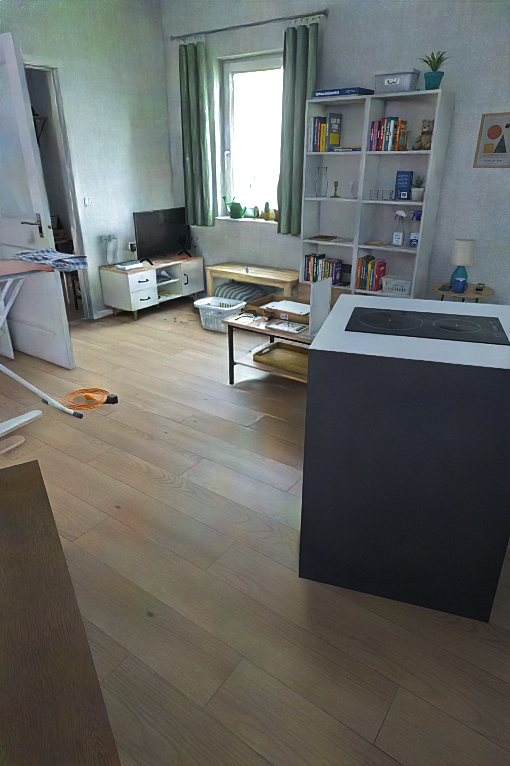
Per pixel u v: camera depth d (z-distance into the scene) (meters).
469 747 1.323
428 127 3.450
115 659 1.543
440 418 1.435
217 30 4.197
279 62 4.207
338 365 1.463
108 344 4.122
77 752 0.901
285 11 3.948
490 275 3.709
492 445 1.421
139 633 1.624
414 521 1.595
